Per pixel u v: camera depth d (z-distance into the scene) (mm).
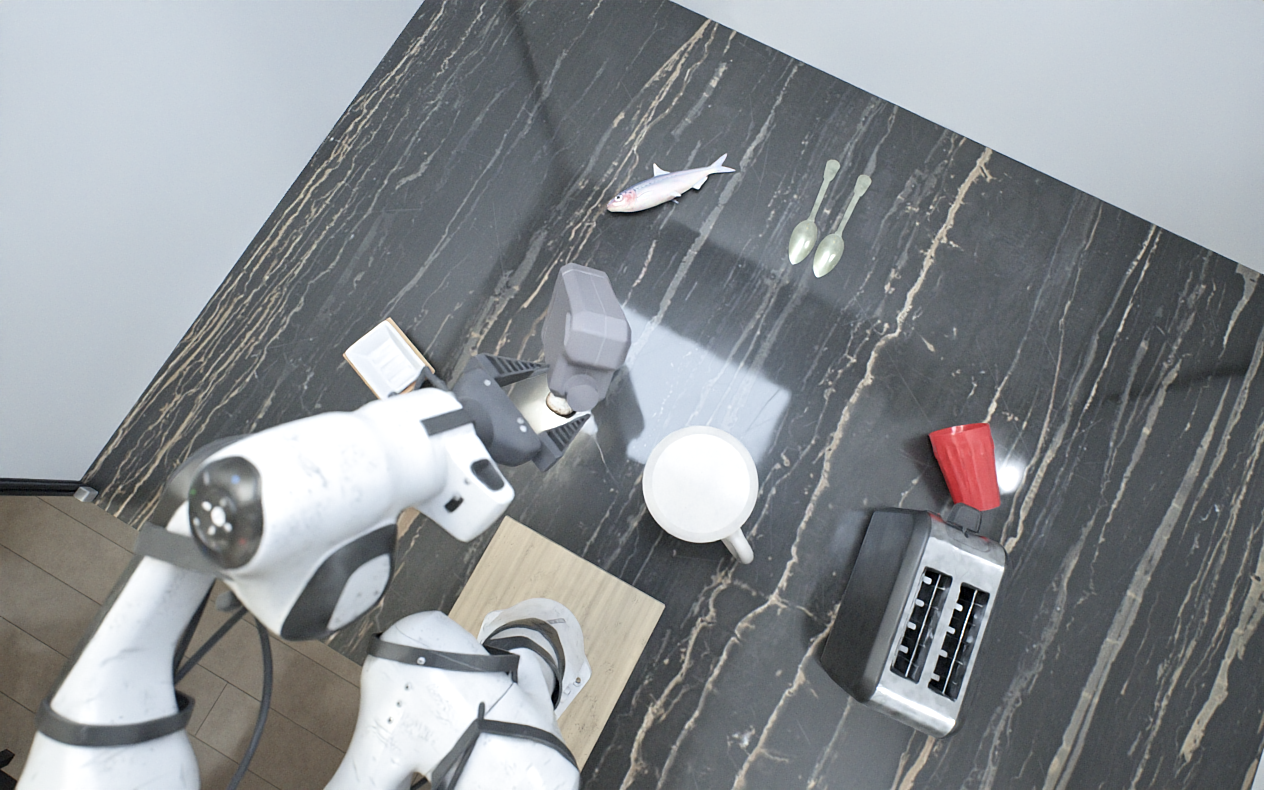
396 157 1088
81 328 861
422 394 480
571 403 651
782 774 894
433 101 1110
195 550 425
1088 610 939
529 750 555
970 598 817
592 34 1138
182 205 909
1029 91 953
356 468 391
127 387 973
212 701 1567
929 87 1039
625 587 936
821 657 908
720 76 1121
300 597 402
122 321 911
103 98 749
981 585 775
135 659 446
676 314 1031
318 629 419
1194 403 1002
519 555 945
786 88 1116
